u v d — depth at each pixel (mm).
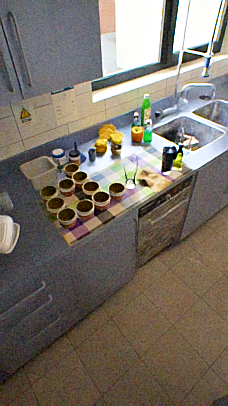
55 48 927
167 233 1827
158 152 1555
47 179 1390
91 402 1367
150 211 1406
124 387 1411
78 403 1366
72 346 1572
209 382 1417
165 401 1362
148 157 1518
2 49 822
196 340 1576
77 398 1382
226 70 2288
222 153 1546
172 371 1460
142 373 1457
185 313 1699
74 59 996
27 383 1438
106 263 1363
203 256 2022
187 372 1455
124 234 1308
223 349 1535
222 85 2353
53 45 917
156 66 1901
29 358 1407
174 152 1277
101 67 1094
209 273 1910
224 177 1820
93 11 940
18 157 1408
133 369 1473
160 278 1891
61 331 1484
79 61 1014
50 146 1504
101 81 1667
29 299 1077
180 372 1456
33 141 1433
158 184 1321
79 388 1414
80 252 1129
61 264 1085
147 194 1276
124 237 1327
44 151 1497
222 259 1996
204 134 1864
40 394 1399
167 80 1862
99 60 1069
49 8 843
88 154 1478
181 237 1959
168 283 1860
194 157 1506
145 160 1496
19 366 1382
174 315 1691
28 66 902
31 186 1350
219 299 1762
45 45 899
